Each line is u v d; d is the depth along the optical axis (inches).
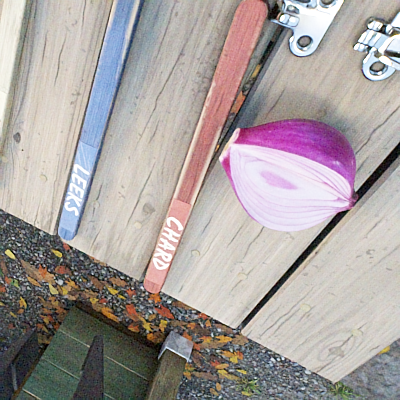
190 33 11.15
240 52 10.45
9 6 12.38
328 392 60.82
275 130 9.94
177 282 16.29
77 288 71.53
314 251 13.22
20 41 13.06
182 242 15.11
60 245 67.90
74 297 73.32
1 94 14.26
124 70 12.48
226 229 14.03
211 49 11.14
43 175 16.13
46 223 17.59
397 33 8.99
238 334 61.99
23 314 83.85
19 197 17.41
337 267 13.08
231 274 14.97
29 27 13.01
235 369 65.99
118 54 11.79
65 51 12.94
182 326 65.75
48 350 65.16
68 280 71.39
